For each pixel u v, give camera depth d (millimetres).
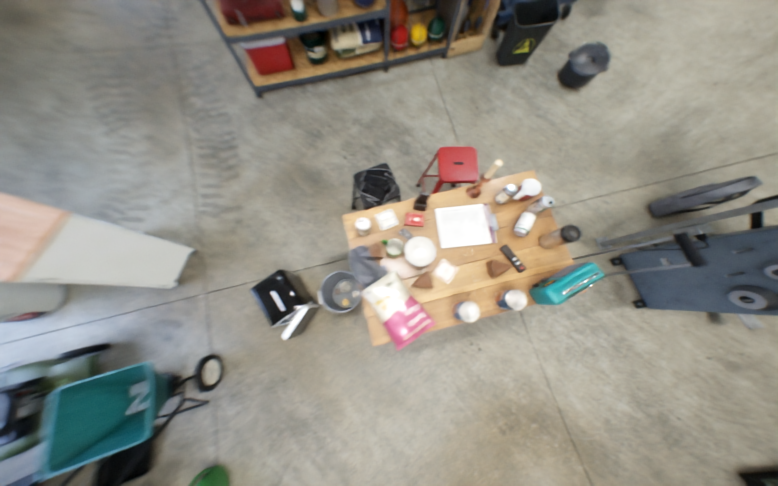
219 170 2437
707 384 2046
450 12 2476
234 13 2034
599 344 2095
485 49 2734
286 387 2024
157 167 2441
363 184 1687
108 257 1616
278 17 2091
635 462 1934
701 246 1751
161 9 2819
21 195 2372
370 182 1670
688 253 990
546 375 2043
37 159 2446
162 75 2657
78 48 2699
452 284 1256
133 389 1734
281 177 2422
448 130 2531
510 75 2664
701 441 1971
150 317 2145
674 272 1910
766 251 1548
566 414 1988
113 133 2513
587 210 2343
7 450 1827
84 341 2111
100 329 2129
